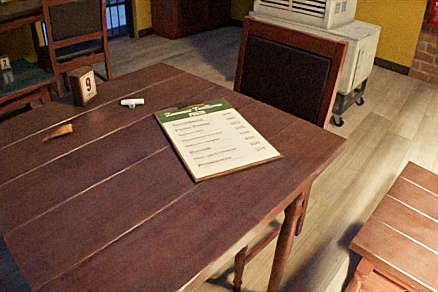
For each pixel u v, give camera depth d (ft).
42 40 9.806
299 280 4.122
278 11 7.095
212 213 1.837
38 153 2.261
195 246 1.642
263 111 2.824
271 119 2.714
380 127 7.428
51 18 6.067
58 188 1.963
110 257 1.561
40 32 9.640
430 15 8.611
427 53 9.571
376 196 5.462
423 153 6.557
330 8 6.256
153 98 2.994
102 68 10.126
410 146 6.777
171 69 3.580
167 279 1.473
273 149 2.318
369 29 6.833
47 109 2.814
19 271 4.026
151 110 2.806
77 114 2.739
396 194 3.373
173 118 2.645
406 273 2.520
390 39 10.230
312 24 6.690
